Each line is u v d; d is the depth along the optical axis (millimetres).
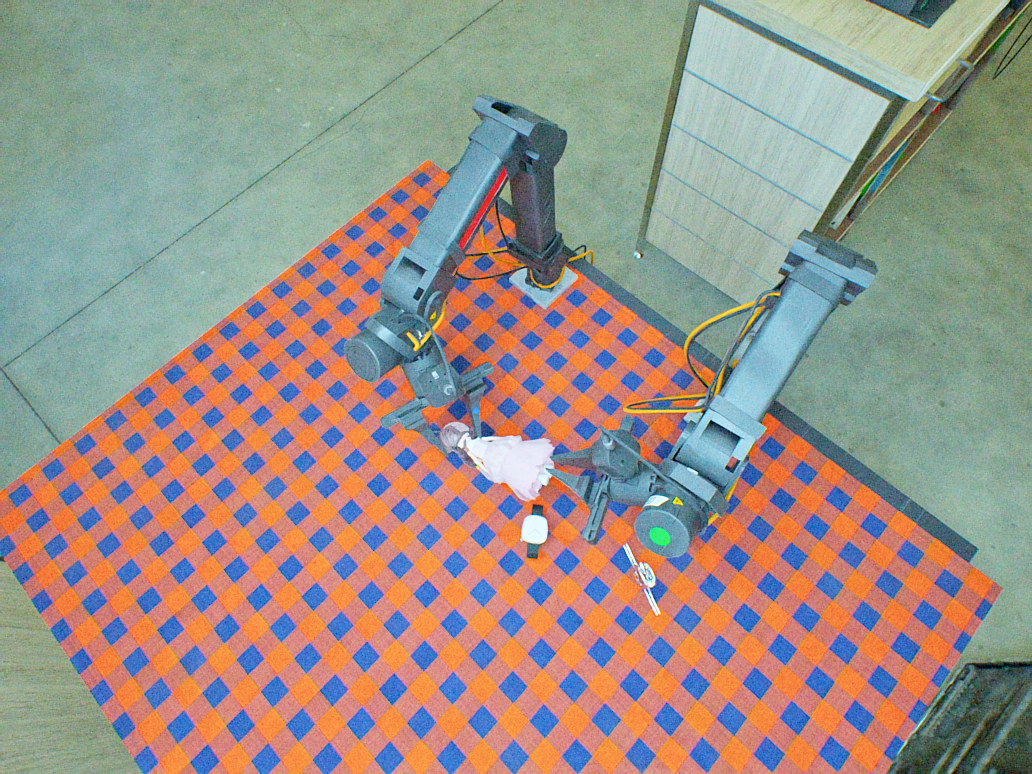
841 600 934
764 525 984
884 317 1978
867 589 939
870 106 1211
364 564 987
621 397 1086
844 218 1985
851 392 1878
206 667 935
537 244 1011
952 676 1517
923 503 1732
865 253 2080
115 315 2114
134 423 1108
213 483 1055
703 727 873
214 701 916
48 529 1035
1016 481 1746
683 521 680
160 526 1028
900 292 2013
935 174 2203
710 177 1630
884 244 2092
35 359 2056
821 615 926
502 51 2567
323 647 939
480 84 2493
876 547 963
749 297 1851
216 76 2582
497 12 2669
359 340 779
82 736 1345
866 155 1283
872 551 961
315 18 2706
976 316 1965
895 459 1787
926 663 894
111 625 967
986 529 1696
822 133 1321
